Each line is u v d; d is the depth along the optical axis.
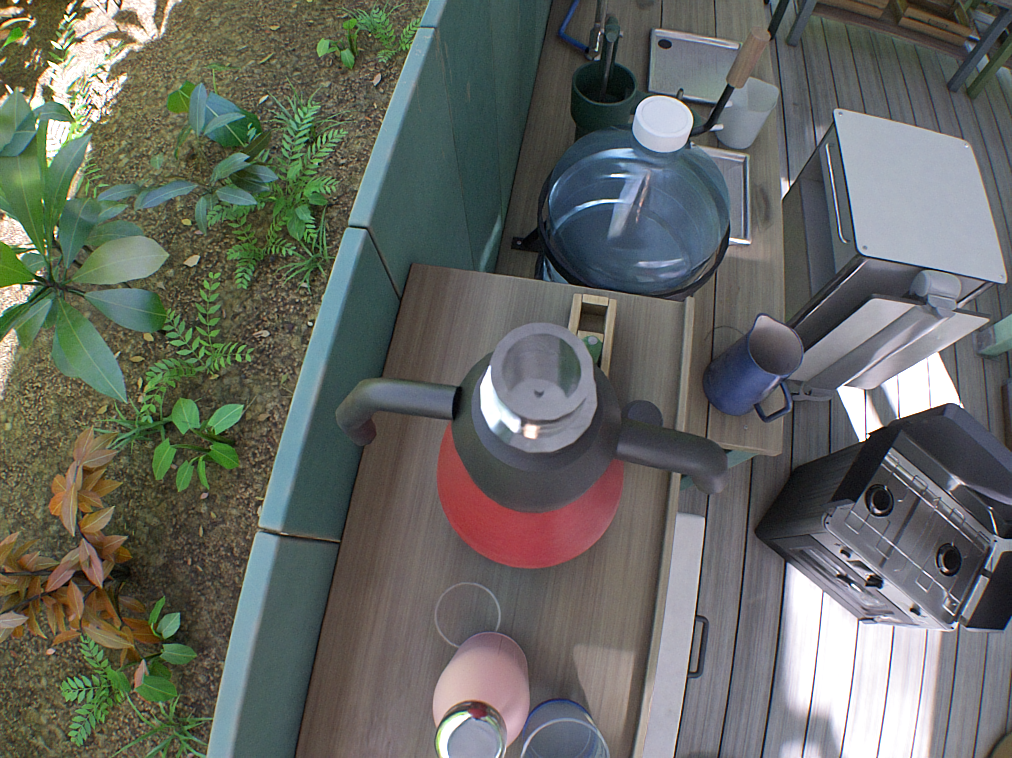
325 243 2.374
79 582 1.746
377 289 0.449
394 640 0.425
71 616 1.611
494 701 0.263
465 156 0.690
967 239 1.145
